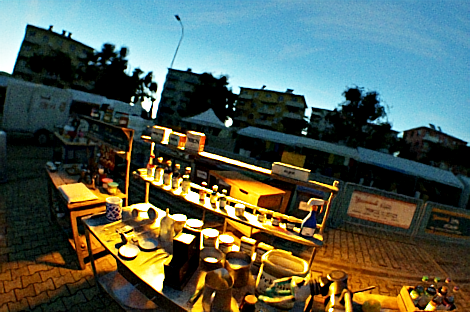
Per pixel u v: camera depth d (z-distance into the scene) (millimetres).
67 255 991
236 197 2226
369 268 2465
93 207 1172
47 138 3151
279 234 955
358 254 2905
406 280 2128
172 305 609
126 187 1514
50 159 2611
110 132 1570
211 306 540
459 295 1557
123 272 697
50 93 2969
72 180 1249
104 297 876
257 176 3498
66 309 519
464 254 2968
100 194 1293
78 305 634
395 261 2729
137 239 905
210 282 692
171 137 1190
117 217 962
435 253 3085
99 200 1201
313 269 2310
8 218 620
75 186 1118
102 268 1153
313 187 946
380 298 870
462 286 1754
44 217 1159
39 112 2728
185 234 842
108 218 922
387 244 3462
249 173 3565
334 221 4266
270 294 512
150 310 870
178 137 1166
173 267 685
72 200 930
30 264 541
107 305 823
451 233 3465
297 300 481
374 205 4031
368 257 2824
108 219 922
